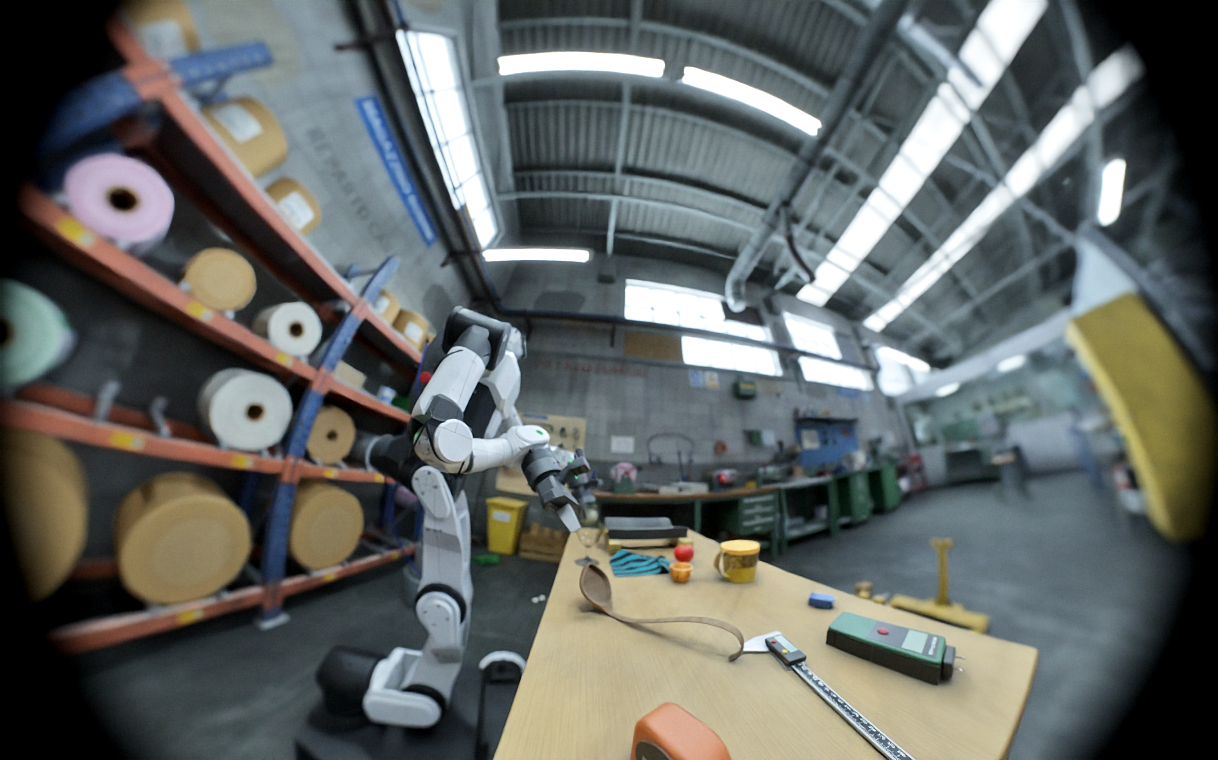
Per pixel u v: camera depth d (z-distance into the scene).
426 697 0.188
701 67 1.466
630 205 3.678
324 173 0.544
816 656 0.116
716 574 0.444
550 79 1.738
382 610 0.590
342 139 0.531
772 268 4.375
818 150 1.246
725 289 4.521
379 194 1.010
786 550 1.933
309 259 0.486
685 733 0.053
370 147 0.743
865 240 3.047
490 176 2.458
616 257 4.591
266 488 0.466
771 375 3.642
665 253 4.586
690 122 2.240
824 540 1.895
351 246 0.949
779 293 4.799
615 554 0.592
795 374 3.761
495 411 0.589
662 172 3.071
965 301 2.719
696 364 3.612
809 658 0.118
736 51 1.152
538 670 0.149
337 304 0.961
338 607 0.443
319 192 0.571
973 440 1.611
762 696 0.092
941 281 2.820
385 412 1.121
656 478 2.837
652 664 0.170
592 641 0.218
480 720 0.218
